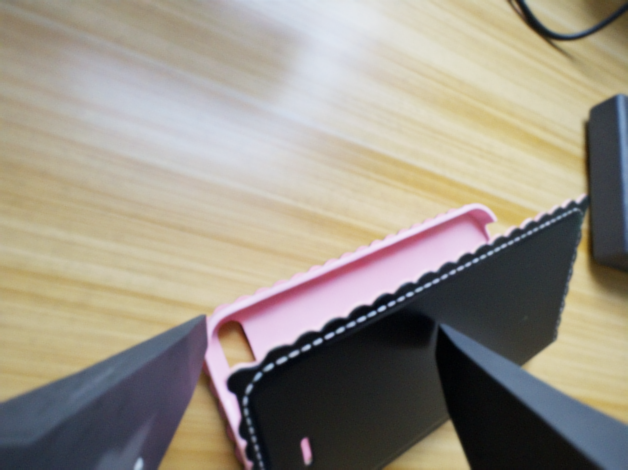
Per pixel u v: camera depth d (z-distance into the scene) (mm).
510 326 128
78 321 110
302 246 139
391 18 179
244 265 130
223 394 116
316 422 92
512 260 113
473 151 181
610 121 199
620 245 179
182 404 92
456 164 175
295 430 89
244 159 138
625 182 185
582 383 176
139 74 131
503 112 194
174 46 137
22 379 102
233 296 127
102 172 120
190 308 121
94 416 63
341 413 96
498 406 72
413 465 138
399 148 165
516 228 109
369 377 97
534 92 207
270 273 133
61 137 118
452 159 175
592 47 237
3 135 112
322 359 85
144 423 77
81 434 60
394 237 140
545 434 60
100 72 126
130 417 72
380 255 146
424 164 168
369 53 170
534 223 113
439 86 181
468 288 106
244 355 124
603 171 196
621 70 244
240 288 128
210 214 130
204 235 127
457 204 171
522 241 113
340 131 156
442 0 195
